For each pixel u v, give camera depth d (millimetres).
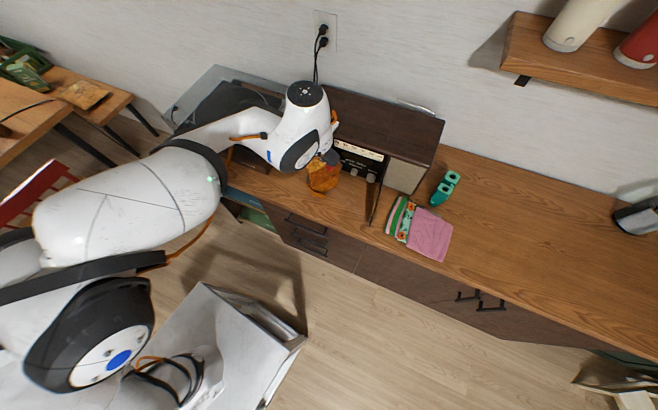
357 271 1387
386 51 790
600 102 667
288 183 912
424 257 784
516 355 1377
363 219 845
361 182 911
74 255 234
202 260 1635
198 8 949
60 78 1788
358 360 1374
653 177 775
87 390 317
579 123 732
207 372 682
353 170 859
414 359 1373
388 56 801
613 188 862
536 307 715
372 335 1428
